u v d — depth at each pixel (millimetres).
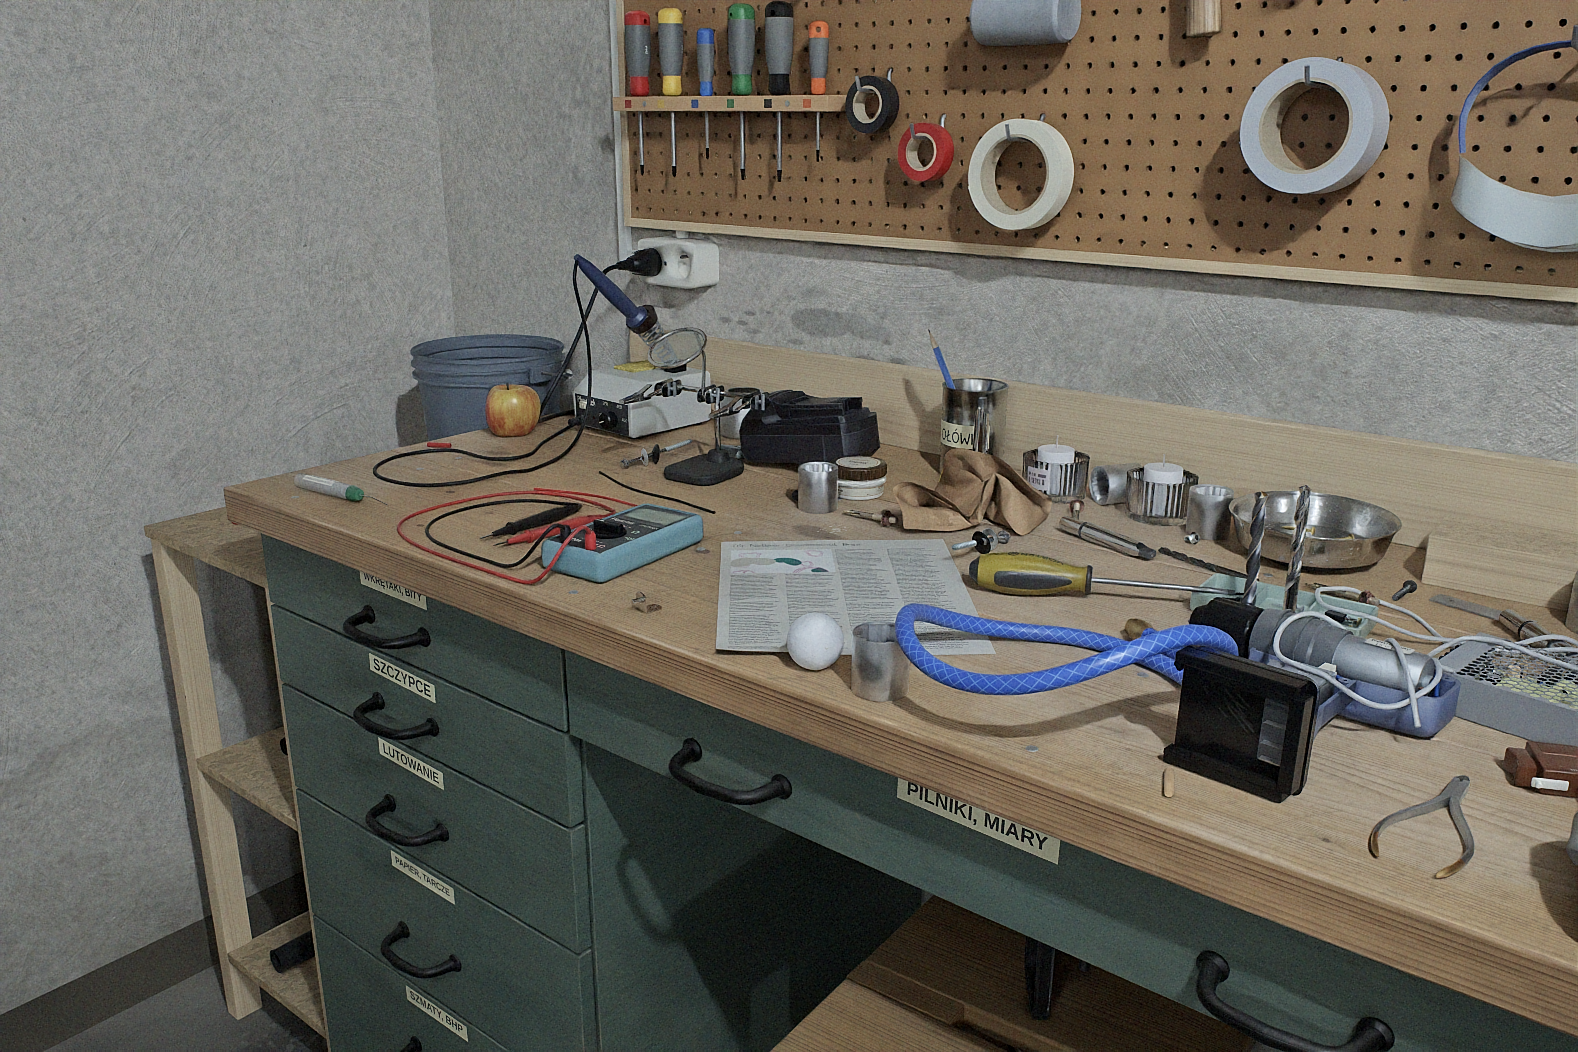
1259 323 1294
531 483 1435
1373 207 1177
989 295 1485
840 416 1421
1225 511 1241
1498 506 1172
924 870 927
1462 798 774
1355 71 1100
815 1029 1081
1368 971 727
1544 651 961
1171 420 1354
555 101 1866
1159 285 1352
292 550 1415
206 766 1762
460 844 1337
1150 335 1371
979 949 1184
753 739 1009
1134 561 1189
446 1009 1445
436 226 2086
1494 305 1156
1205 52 1239
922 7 1422
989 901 895
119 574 1801
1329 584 1132
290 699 1506
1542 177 1088
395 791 1398
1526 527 1162
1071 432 1433
